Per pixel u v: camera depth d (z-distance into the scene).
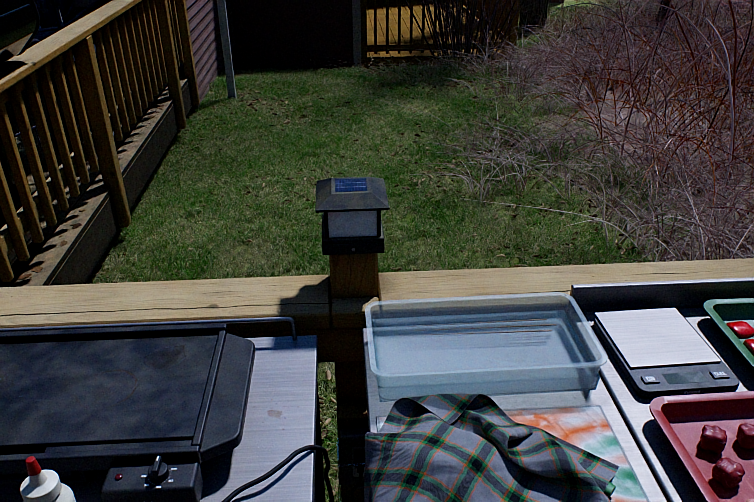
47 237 3.386
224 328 1.072
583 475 0.828
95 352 1.037
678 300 1.192
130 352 1.036
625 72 6.895
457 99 6.599
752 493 0.840
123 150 4.458
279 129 5.844
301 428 0.980
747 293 1.193
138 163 4.481
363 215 1.162
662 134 5.185
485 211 4.440
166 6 5.177
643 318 1.141
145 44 4.828
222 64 7.870
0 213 2.917
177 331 1.070
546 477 0.866
